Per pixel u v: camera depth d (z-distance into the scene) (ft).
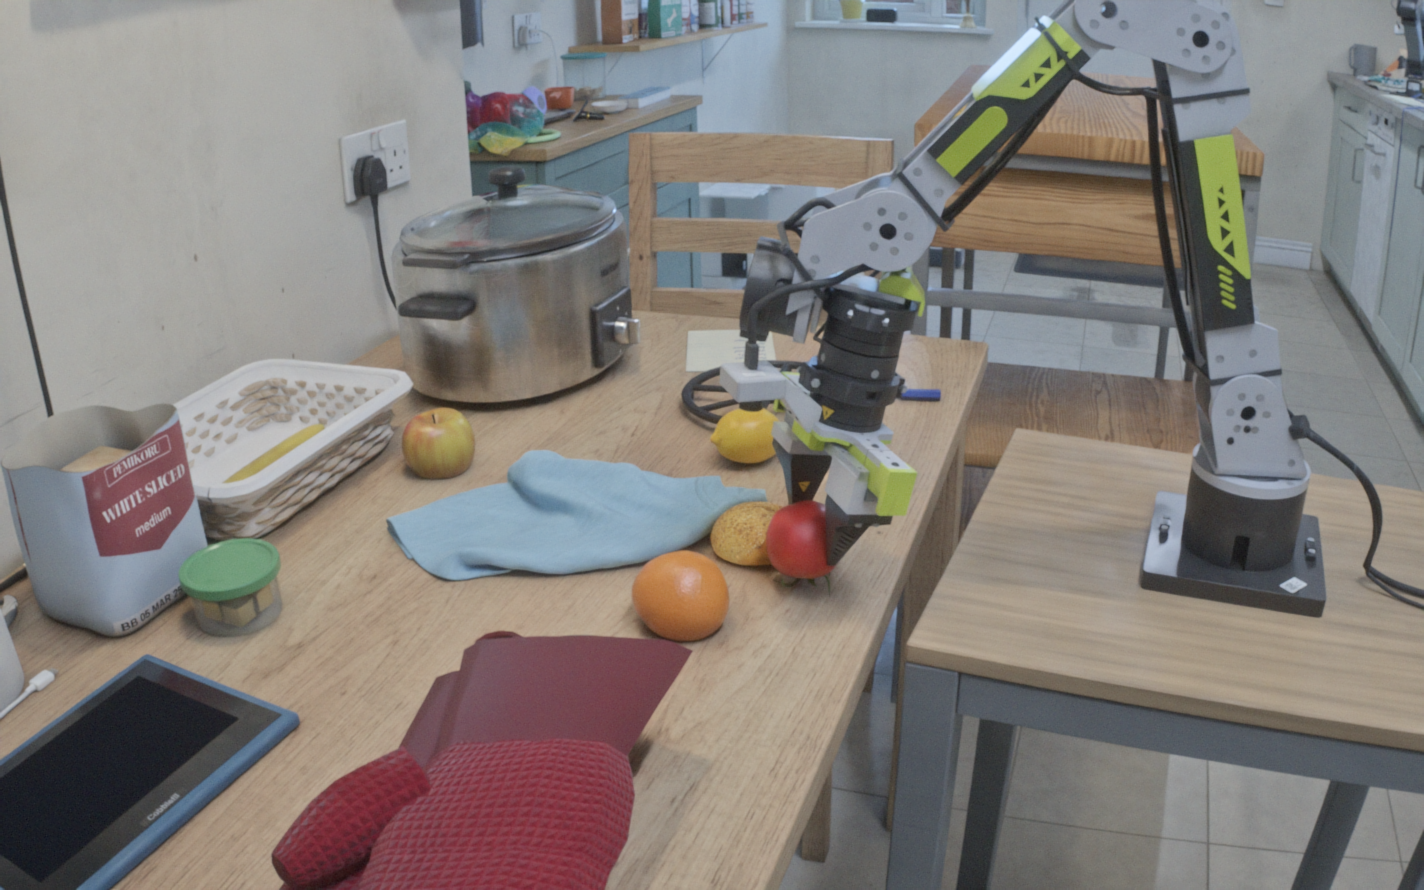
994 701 2.440
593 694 2.055
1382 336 11.122
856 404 2.624
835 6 16.609
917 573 4.834
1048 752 5.960
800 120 16.991
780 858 2.031
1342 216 13.615
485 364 3.912
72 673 2.514
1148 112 2.431
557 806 1.759
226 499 2.959
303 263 4.343
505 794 1.795
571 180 7.684
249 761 2.217
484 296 3.814
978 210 5.295
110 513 2.561
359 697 2.474
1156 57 2.193
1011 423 6.138
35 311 3.074
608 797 1.787
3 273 2.927
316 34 4.170
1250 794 5.483
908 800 2.636
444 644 2.677
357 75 4.474
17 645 2.615
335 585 2.930
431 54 4.965
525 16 9.228
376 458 3.677
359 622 2.764
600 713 2.007
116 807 2.025
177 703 2.363
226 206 3.860
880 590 2.871
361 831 1.768
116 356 3.441
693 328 4.820
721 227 5.732
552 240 3.888
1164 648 2.393
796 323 2.595
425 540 3.114
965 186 5.267
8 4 2.738
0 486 3.010
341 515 3.303
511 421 3.936
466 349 3.894
